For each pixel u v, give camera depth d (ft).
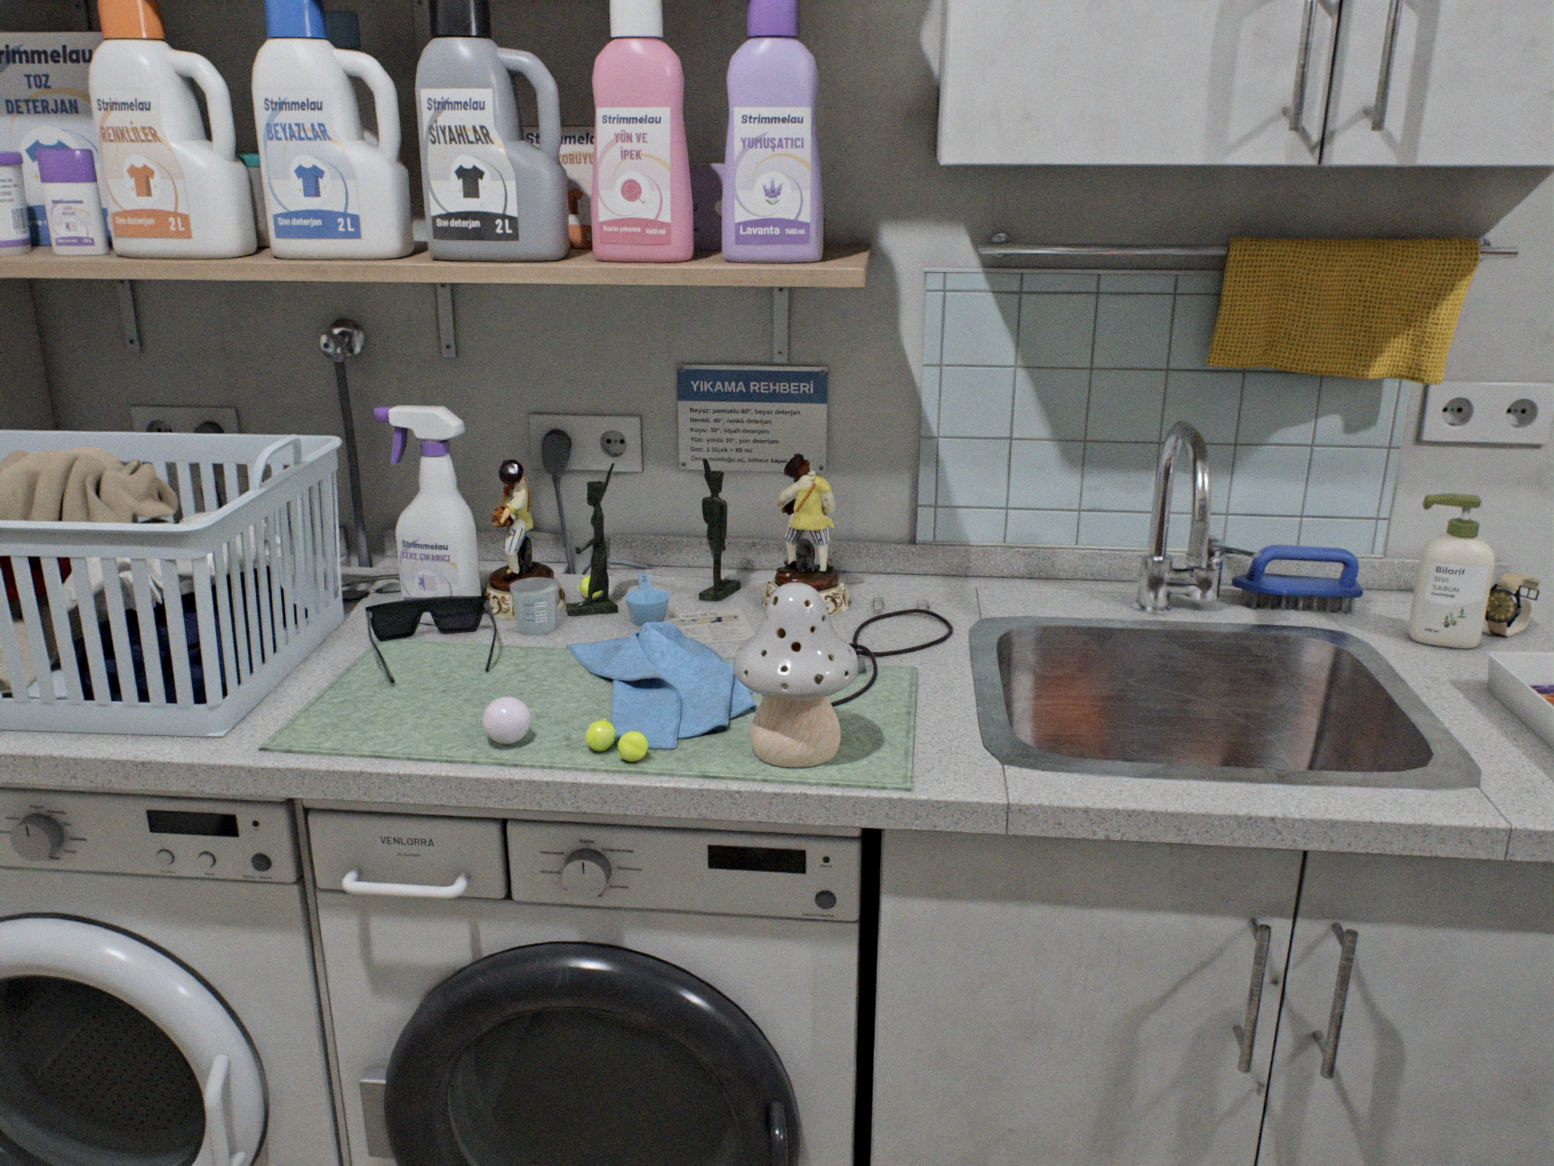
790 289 5.792
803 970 4.570
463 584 5.446
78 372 6.269
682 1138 5.789
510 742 4.403
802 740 4.234
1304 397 5.693
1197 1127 4.536
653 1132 5.857
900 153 5.555
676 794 4.209
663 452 6.102
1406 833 3.992
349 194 4.954
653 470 6.136
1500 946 4.184
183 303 6.101
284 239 5.035
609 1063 6.244
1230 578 5.969
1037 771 4.284
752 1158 4.696
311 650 5.235
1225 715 5.528
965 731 4.563
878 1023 4.529
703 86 5.547
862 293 5.765
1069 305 5.666
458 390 6.104
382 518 6.359
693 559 6.207
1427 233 5.445
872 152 5.565
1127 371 5.734
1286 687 5.450
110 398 6.297
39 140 5.483
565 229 5.034
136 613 4.822
